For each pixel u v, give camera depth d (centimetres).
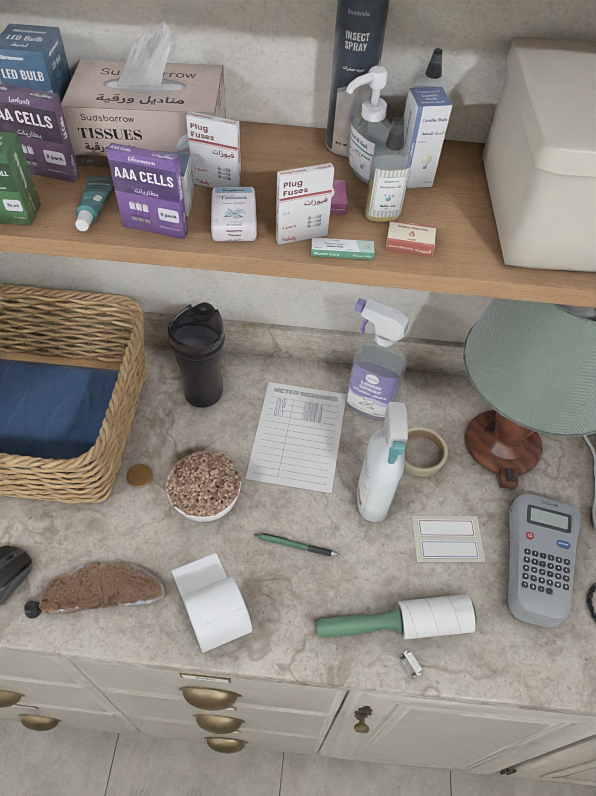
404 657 94.0
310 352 123.7
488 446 113.9
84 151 78.9
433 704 98.3
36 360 122.2
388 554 103.4
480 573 102.1
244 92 84.8
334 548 103.6
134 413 116.6
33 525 103.9
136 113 74.7
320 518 106.6
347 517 106.8
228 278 112.4
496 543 105.1
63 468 92.0
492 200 78.0
